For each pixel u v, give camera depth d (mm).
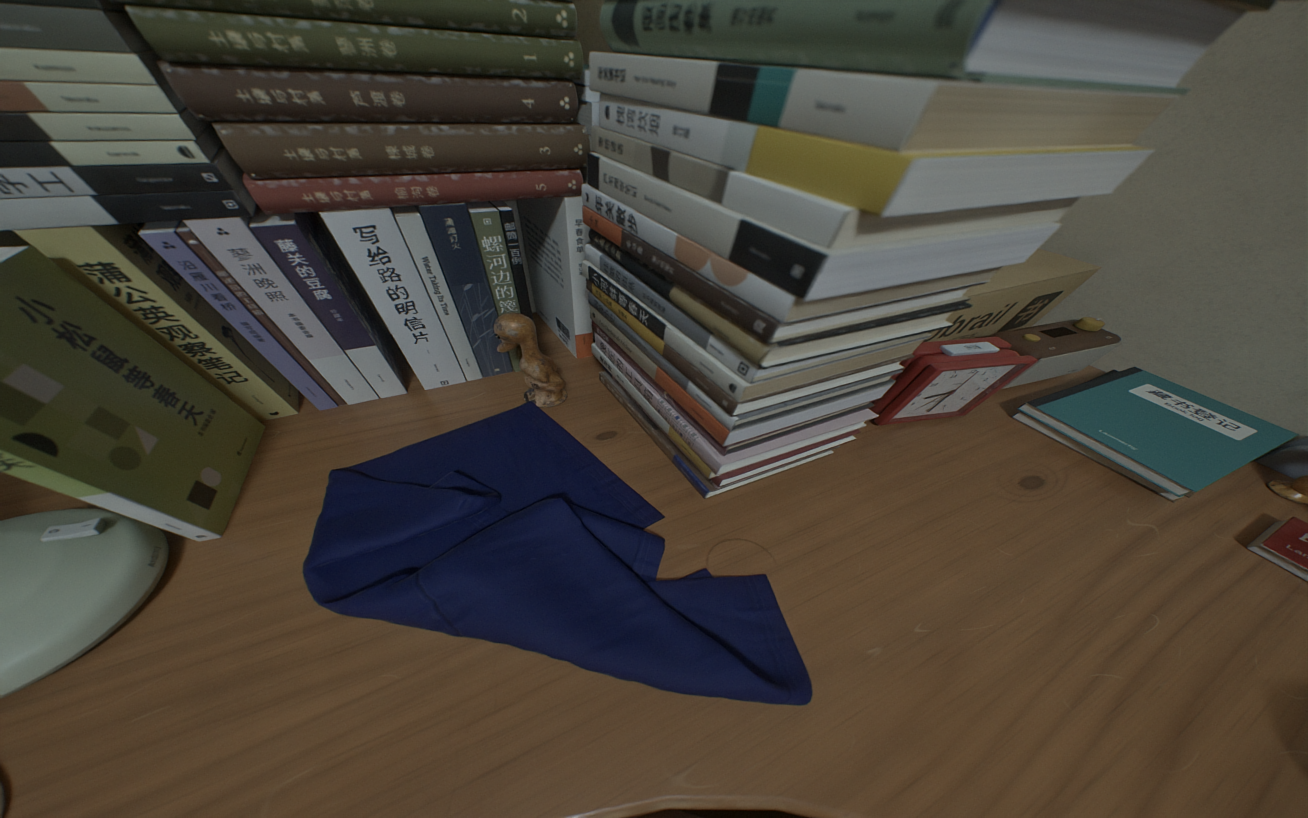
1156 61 141
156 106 206
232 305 293
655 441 384
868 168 127
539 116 274
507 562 267
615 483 348
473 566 260
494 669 242
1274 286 407
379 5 205
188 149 222
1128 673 259
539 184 306
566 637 243
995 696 245
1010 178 141
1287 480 397
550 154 289
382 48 218
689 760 216
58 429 211
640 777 209
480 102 254
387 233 295
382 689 232
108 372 246
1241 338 437
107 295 261
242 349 342
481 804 199
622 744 219
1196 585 307
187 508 273
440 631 250
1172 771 223
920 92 110
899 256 159
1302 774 225
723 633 260
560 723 224
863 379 272
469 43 230
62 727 212
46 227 226
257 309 302
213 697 225
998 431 429
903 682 248
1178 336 473
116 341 256
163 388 281
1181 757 228
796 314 173
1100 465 399
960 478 376
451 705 228
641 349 308
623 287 293
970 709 240
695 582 284
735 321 198
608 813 200
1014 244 187
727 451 277
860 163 129
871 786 212
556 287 442
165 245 252
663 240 222
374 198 271
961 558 314
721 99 163
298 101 223
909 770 217
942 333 442
